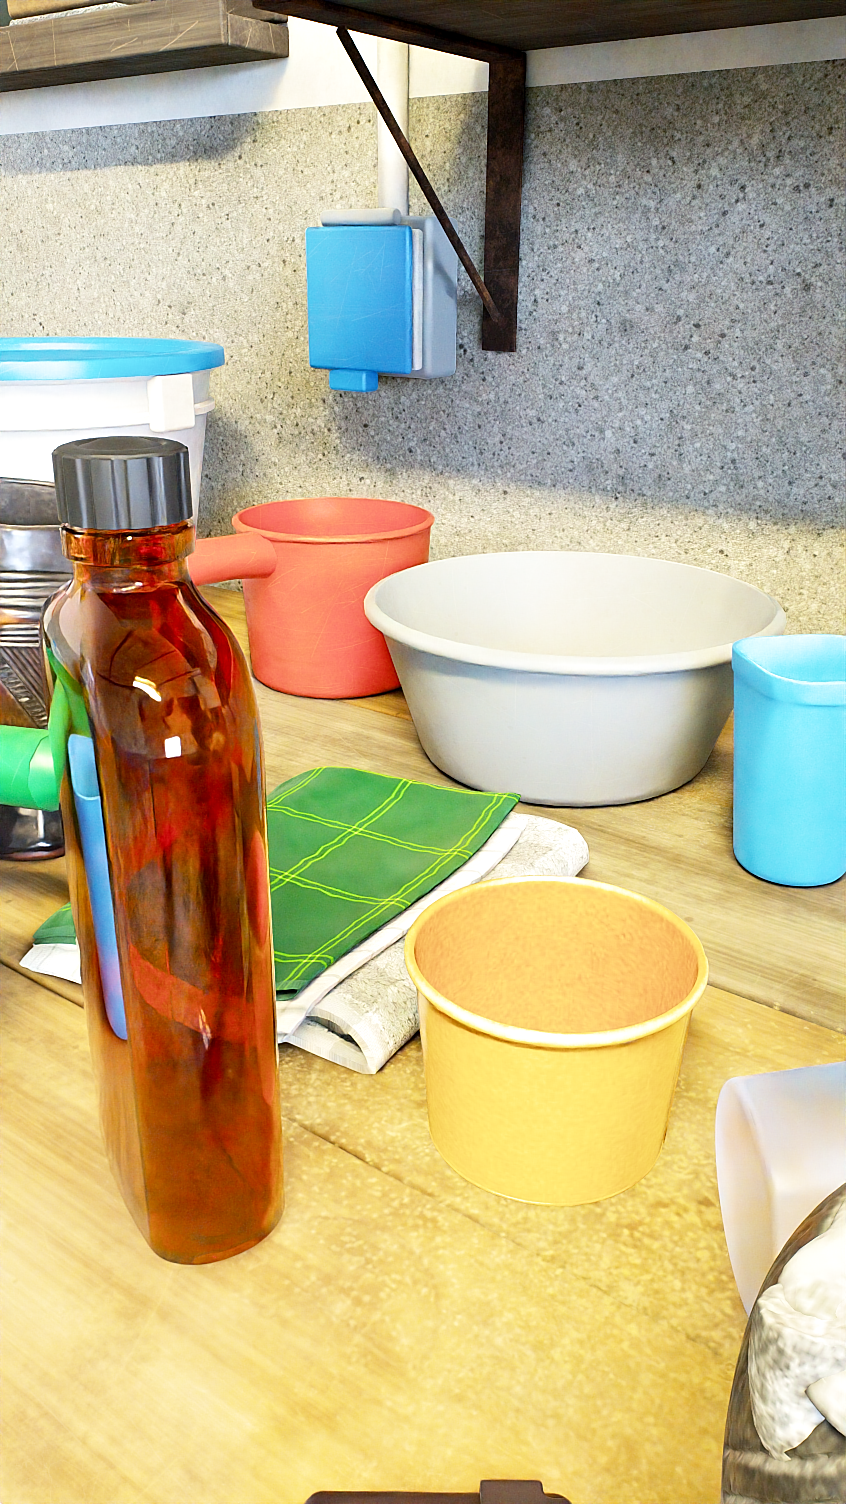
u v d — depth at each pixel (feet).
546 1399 0.929
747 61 2.056
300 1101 1.260
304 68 2.595
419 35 2.036
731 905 1.646
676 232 2.222
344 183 2.626
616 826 1.876
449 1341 0.978
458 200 2.471
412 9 1.902
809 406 2.176
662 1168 1.170
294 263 2.777
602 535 2.515
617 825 1.879
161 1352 0.967
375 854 1.618
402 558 2.328
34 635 1.545
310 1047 1.328
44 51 2.750
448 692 1.865
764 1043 1.358
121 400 2.348
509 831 1.657
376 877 1.557
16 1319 0.997
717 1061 1.327
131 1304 1.011
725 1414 0.918
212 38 2.455
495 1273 1.045
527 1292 1.025
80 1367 0.954
